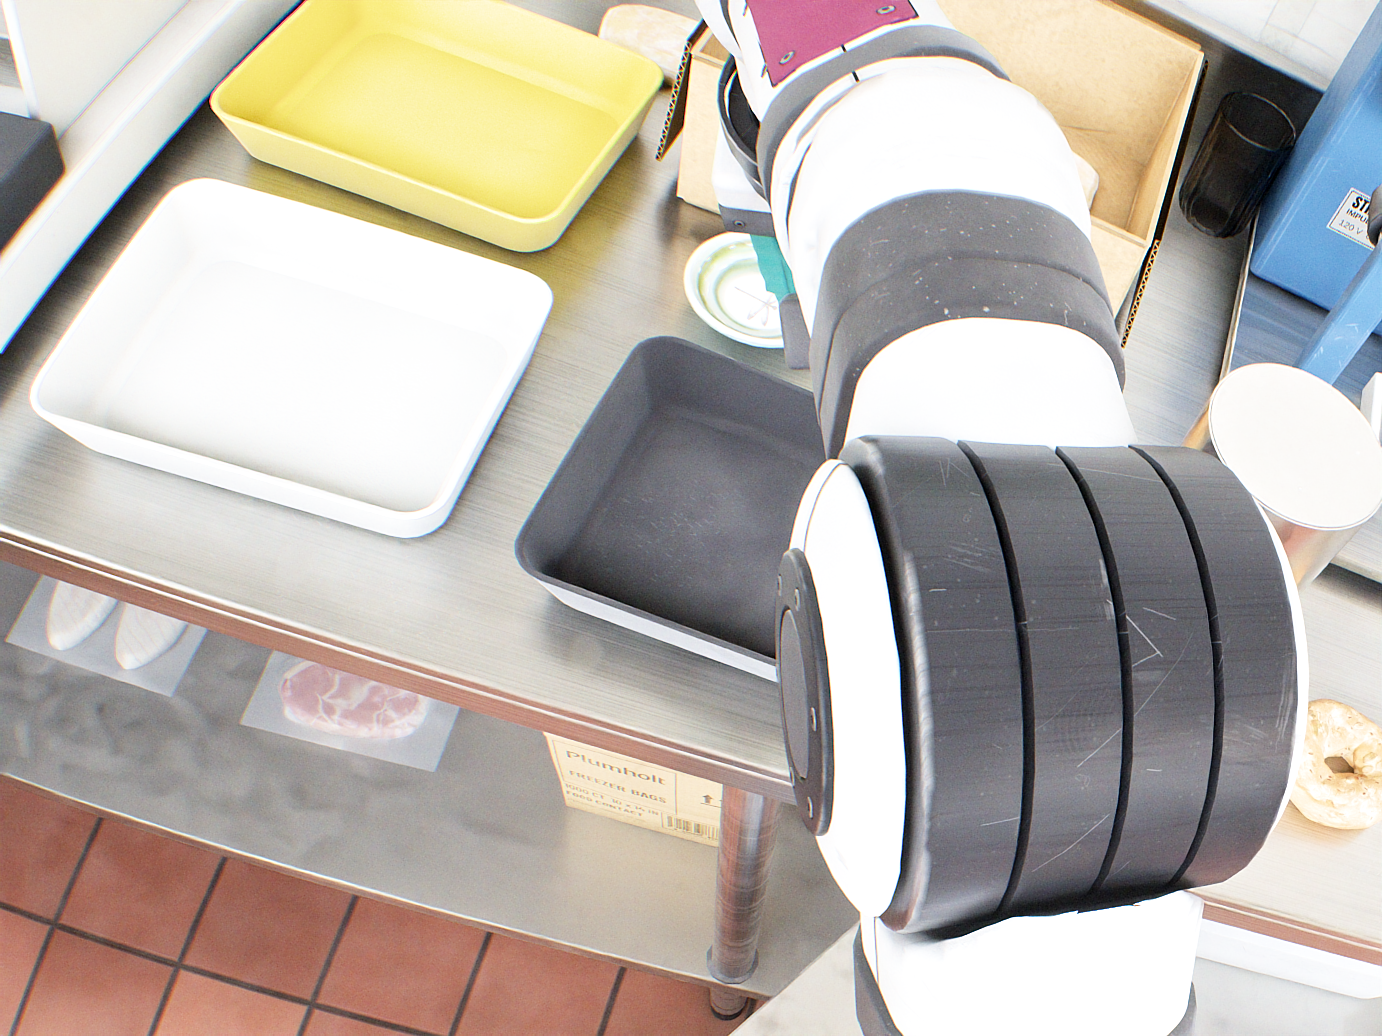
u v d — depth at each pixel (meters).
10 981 0.997
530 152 0.667
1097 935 0.164
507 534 0.587
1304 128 0.849
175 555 0.500
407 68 0.645
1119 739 0.147
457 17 0.651
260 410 0.540
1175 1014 0.185
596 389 0.639
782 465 0.673
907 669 0.136
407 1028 1.194
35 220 0.455
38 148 0.433
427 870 1.061
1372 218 0.617
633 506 0.621
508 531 0.588
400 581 0.552
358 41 0.634
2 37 0.425
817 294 0.187
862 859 0.147
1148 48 0.817
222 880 1.148
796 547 0.156
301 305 0.567
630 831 1.167
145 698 0.979
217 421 0.527
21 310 0.469
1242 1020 1.410
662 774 1.040
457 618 0.560
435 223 0.625
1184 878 0.172
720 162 0.391
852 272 0.168
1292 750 0.162
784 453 0.675
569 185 0.672
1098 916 0.162
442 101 0.649
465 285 0.595
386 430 0.570
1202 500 0.159
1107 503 0.151
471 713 1.131
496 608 0.571
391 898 1.040
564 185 0.670
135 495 0.498
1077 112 0.871
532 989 1.271
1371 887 0.760
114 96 0.492
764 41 0.224
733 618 0.626
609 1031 1.295
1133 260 0.719
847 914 1.241
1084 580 0.144
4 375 0.475
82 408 0.485
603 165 0.659
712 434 0.659
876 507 0.143
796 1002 0.620
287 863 1.001
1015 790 0.142
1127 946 0.168
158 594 0.504
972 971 0.161
